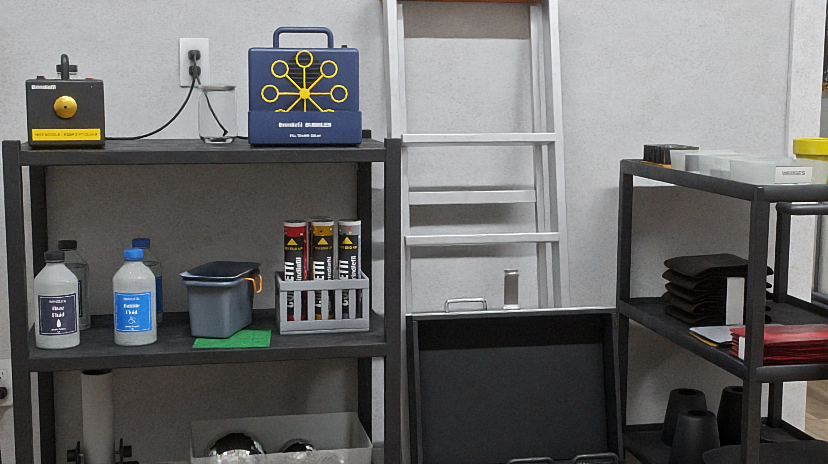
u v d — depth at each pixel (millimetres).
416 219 2885
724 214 3049
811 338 2369
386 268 2439
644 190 2995
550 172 2793
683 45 2964
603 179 2969
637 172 2790
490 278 2944
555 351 2665
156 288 2590
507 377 2638
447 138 2696
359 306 2581
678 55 2965
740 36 2991
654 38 2946
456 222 2907
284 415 2885
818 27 3011
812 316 2849
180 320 2679
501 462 2620
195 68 2632
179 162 2325
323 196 2831
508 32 2868
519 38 2876
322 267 2543
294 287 2521
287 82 2468
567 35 2899
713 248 3056
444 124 2867
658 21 2942
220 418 2853
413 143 2689
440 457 2594
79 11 2661
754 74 3013
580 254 2984
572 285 2991
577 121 2934
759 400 2270
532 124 2835
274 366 2863
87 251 2736
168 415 2827
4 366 2729
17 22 2638
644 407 3077
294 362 2872
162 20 2700
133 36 2692
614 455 2544
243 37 2742
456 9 2835
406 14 2812
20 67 2652
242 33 2740
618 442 2612
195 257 2789
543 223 2815
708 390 3108
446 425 2602
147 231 2758
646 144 2851
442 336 2616
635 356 3053
